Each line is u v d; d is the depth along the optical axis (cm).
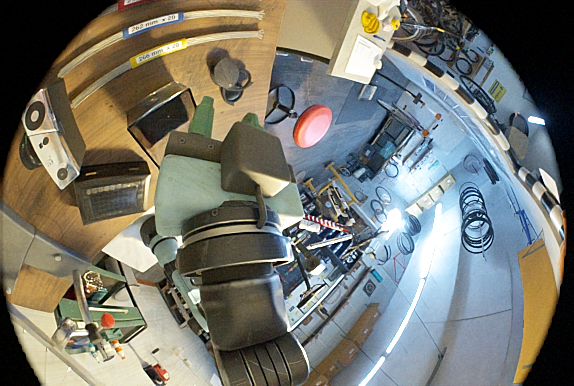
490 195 149.4
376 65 34.5
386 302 311.6
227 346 6.3
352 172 452.1
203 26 6.5
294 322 267.2
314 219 131.6
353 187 441.1
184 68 11.0
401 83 196.8
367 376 137.1
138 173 15.8
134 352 69.9
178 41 6.5
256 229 7.4
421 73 72.3
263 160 7.0
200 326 31.2
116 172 13.1
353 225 716.9
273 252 7.1
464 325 93.2
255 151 6.9
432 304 184.8
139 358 70.0
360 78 42.8
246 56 14.4
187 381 98.9
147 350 86.9
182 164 6.4
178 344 143.4
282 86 90.6
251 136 7.1
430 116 227.4
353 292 293.1
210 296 6.8
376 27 15.3
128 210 17.8
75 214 11.0
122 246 42.5
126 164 15.0
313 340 257.9
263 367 6.1
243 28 9.4
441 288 189.7
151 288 178.1
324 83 121.1
